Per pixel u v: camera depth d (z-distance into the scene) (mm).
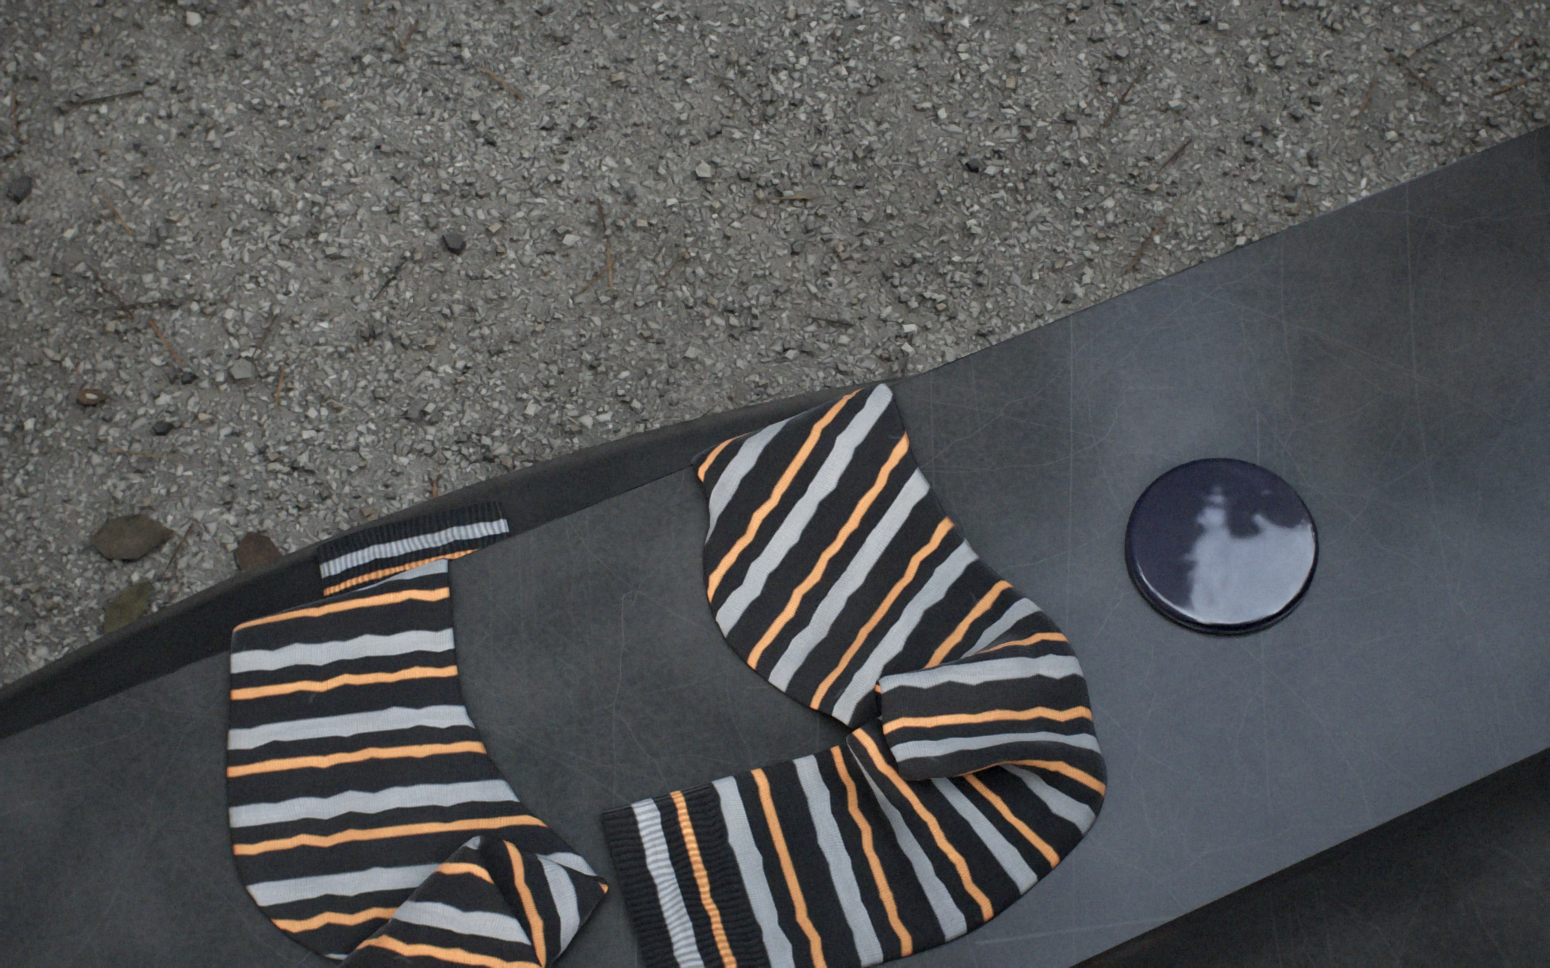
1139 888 859
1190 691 886
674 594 902
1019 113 2243
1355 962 760
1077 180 2216
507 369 2151
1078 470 919
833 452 918
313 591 1033
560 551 909
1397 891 771
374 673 889
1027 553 907
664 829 866
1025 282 2178
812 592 899
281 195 2218
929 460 921
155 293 2182
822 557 904
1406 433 924
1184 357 936
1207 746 879
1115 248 2190
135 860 866
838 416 924
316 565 1041
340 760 876
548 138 2238
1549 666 889
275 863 863
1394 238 955
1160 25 2277
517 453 2120
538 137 2238
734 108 2248
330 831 867
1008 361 936
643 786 875
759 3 2290
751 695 887
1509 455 920
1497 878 767
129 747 882
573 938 855
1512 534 908
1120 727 882
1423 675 888
